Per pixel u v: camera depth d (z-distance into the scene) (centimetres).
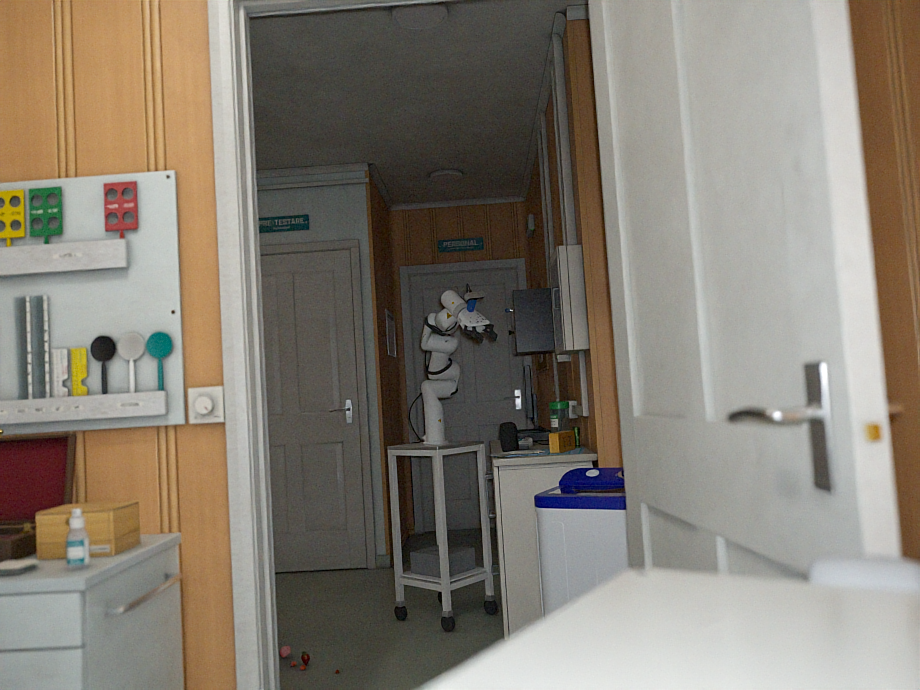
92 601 129.6
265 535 175.3
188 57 178.5
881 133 134.7
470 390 596.2
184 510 172.0
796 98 88.4
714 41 112.5
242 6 183.3
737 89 106.1
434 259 597.8
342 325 486.6
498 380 597.1
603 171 170.2
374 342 484.6
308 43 322.9
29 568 134.0
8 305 175.2
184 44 178.7
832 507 85.8
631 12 149.1
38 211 175.2
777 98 92.7
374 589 423.2
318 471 481.9
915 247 126.9
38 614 125.8
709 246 118.6
